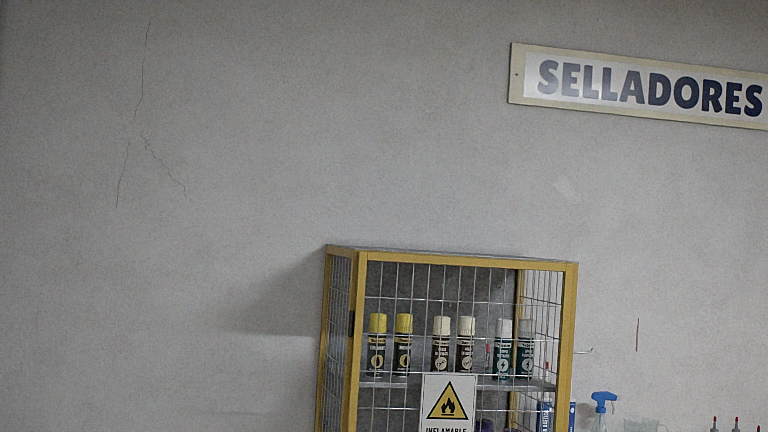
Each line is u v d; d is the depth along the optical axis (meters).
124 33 2.819
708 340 3.283
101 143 2.803
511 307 3.097
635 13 3.219
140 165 2.830
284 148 2.933
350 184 2.982
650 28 3.233
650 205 3.231
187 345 2.861
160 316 2.842
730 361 3.304
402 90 3.023
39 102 2.761
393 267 3.002
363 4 2.993
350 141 2.982
